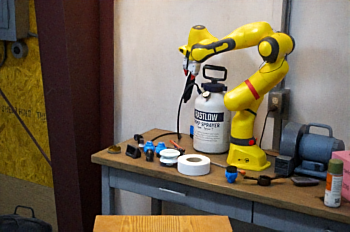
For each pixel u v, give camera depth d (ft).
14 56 13.226
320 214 8.359
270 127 10.813
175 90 11.659
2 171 14.505
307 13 10.025
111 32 11.576
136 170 9.827
